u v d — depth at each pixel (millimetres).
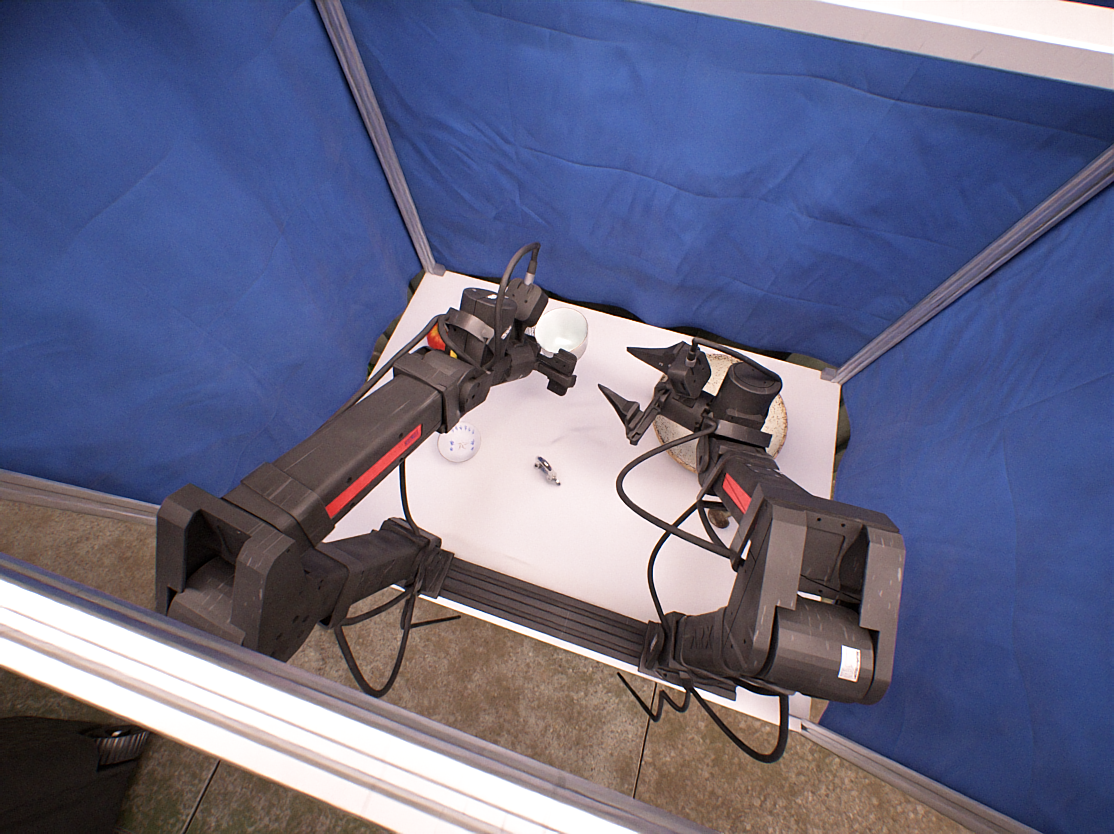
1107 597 341
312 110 550
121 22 358
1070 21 210
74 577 1425
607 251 757
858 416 775
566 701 1305
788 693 350
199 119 435
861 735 543
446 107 605
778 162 542
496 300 438
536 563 705
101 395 425
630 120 547
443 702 1302
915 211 538
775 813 1210
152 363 455
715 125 511
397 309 865
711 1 230
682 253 690
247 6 438
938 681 469
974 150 464
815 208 568
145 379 457
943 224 543
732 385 514
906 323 648
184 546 273
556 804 111
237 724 120
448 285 905
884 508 621
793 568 284
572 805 112
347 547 433
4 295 338
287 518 286
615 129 562
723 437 544
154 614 143
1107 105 401
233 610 275
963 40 214
